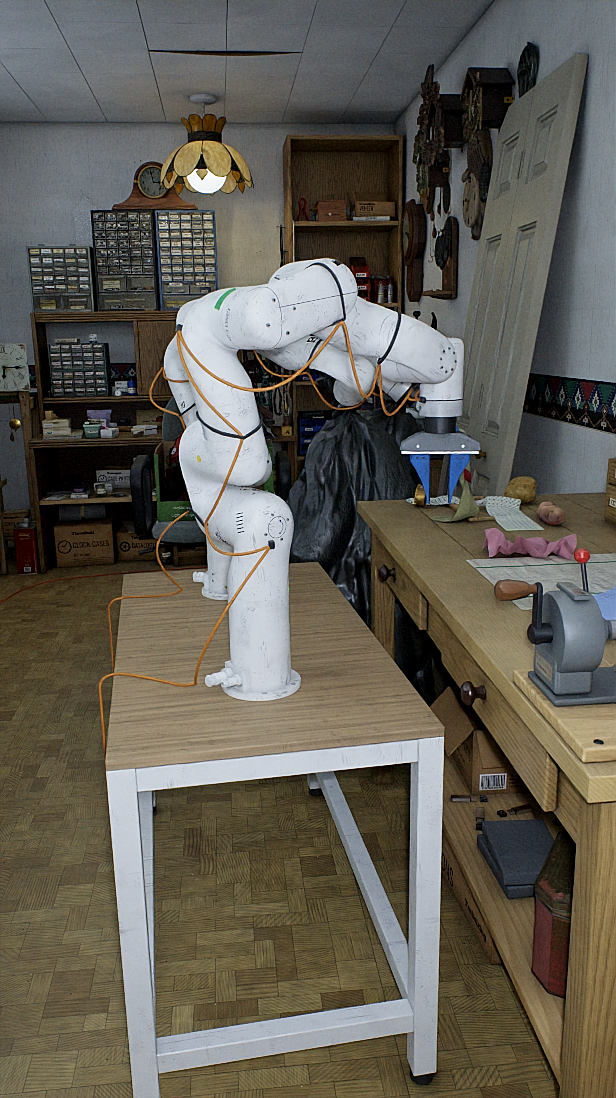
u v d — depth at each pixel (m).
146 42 3.258
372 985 1.557
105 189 4.526
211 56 3.383
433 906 1.269
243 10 2.957
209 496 1.318
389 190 4.596
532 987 1.292
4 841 2.027
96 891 1.837
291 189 4.308
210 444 1.213
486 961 1.612
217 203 4.599
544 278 2.335
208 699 1.303
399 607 2.316
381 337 1.304
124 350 4.734
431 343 1.330
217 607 1.748
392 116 4.429
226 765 1.154
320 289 1.155
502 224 2.661
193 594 1.839
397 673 1.390
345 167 4.582
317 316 1.161
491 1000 1.517
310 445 2.407
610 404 2.170
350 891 1.822
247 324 1.116
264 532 1.237
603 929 0.885
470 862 1.600
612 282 2.131
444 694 2.010
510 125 2.684
